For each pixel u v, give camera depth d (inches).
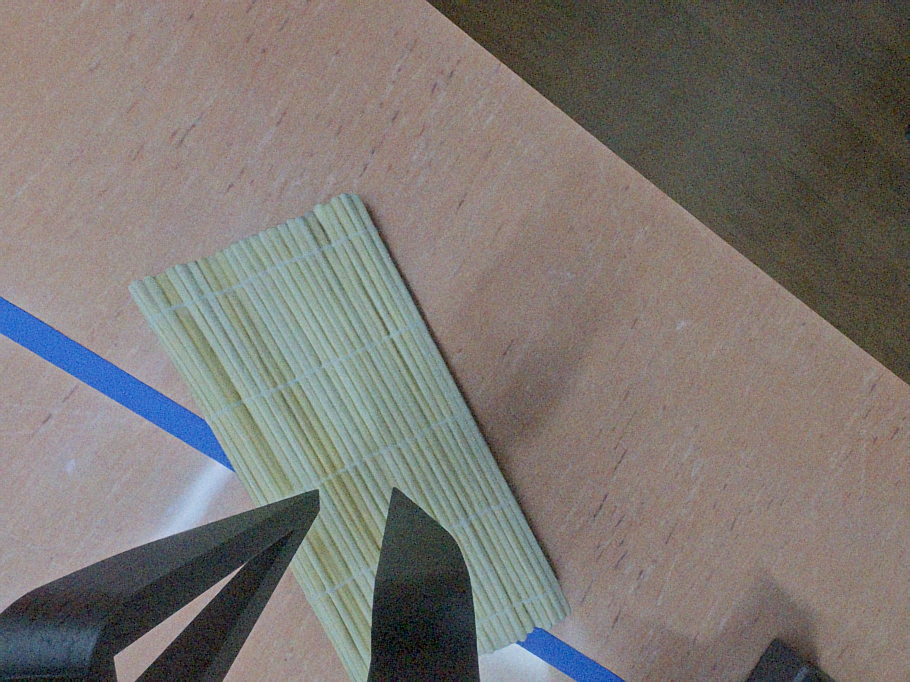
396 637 2.14
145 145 5.73
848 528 7.11
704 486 6.81
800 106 36.90
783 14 36.36
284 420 5.74
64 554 5.86
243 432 5.60
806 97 36.92
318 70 5.92
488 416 6.39
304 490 5.84
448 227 6.20
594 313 6.49
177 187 5.80
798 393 6.91
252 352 5.62
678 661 6.90
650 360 6.62
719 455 6.81
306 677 6.28
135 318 5.82
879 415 7.07
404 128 6.07
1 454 5.72
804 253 37.56
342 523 5.92
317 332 5.70
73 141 5.64
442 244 6.20
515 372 6.40
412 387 5.93
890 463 7.13
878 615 7.24
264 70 5.85
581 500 6.60
